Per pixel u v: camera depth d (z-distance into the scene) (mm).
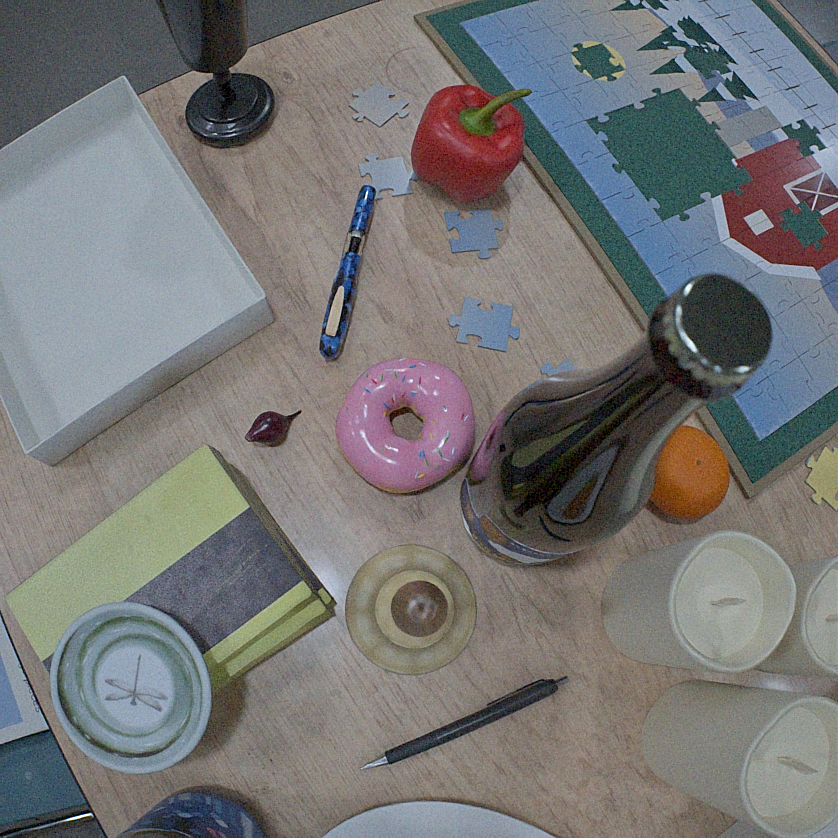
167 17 393
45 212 493
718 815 404
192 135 523
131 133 519
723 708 339
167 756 331
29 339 463
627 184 526
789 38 606
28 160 495
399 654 405
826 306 510
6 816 600
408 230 509
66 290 476
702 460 420
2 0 1493
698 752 333
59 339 465
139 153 513
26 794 611
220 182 511
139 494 390
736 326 173
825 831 337
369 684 418
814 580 361
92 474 442
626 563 437
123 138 517
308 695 413
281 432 445
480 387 478
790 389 486
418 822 379
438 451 430
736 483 472
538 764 410
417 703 417
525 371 484
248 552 385
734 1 611
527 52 560
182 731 342
